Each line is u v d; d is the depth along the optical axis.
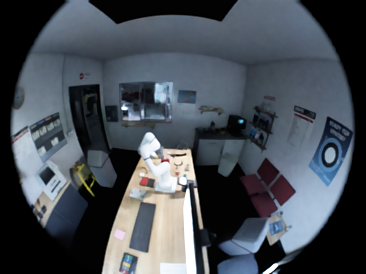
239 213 1.153
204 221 1.114
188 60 1.910
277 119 1.222
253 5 0.208
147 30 0.874
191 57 1.883
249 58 1.433
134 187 0.784
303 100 0.642
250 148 1.970
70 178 0.895
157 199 0.708
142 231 0.394
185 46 1.494
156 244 0.327
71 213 0.396
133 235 0.345
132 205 0.600
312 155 0.464
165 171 0.747
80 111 2.161
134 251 0.228
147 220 0.490
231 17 0.495
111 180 1.499
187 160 1.261
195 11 0.496
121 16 0.427
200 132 2.257
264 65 1.339
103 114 2.191
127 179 1.802
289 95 0.905
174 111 2.344
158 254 0.250
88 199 0.998
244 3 0.233
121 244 0.246
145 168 0.974
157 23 0.737
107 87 2.010
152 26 0.792
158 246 0.314
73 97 1.945
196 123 2.473
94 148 2.548
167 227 0.474
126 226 0.406
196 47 1.501
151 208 0.601
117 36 0.836
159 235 0.401
